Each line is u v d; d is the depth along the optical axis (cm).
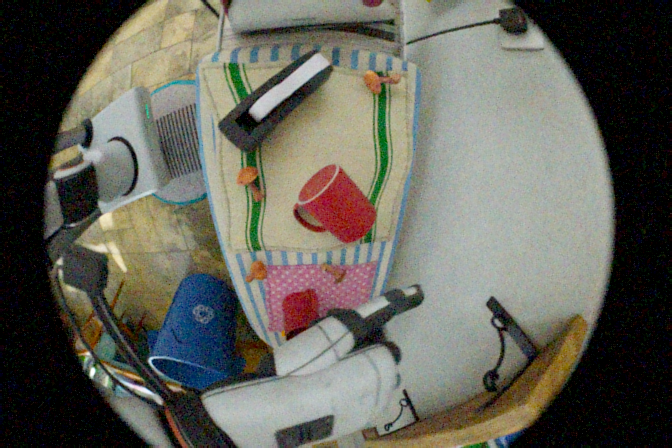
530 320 16.0
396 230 41.5
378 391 10.3
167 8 40.6
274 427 6.8
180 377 91.0
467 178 29.1
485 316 25.1
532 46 8.4
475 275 28.4
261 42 21.0
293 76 19.8
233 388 8.1
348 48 24.1
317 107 26.8
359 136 30.3
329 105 26.9
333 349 11.3
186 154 74.7
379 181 35.0
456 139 29.9
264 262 38.0
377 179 34.7
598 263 6.6
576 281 9.7
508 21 8.4
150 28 44.1
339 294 47.3
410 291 17.3
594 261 7.3
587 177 8.1
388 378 10.8
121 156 27.8
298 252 38.6
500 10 8.2
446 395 30.1
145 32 44.1
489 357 22.0
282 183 31.4
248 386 8.4
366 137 30.6
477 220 27.9
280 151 28.8
